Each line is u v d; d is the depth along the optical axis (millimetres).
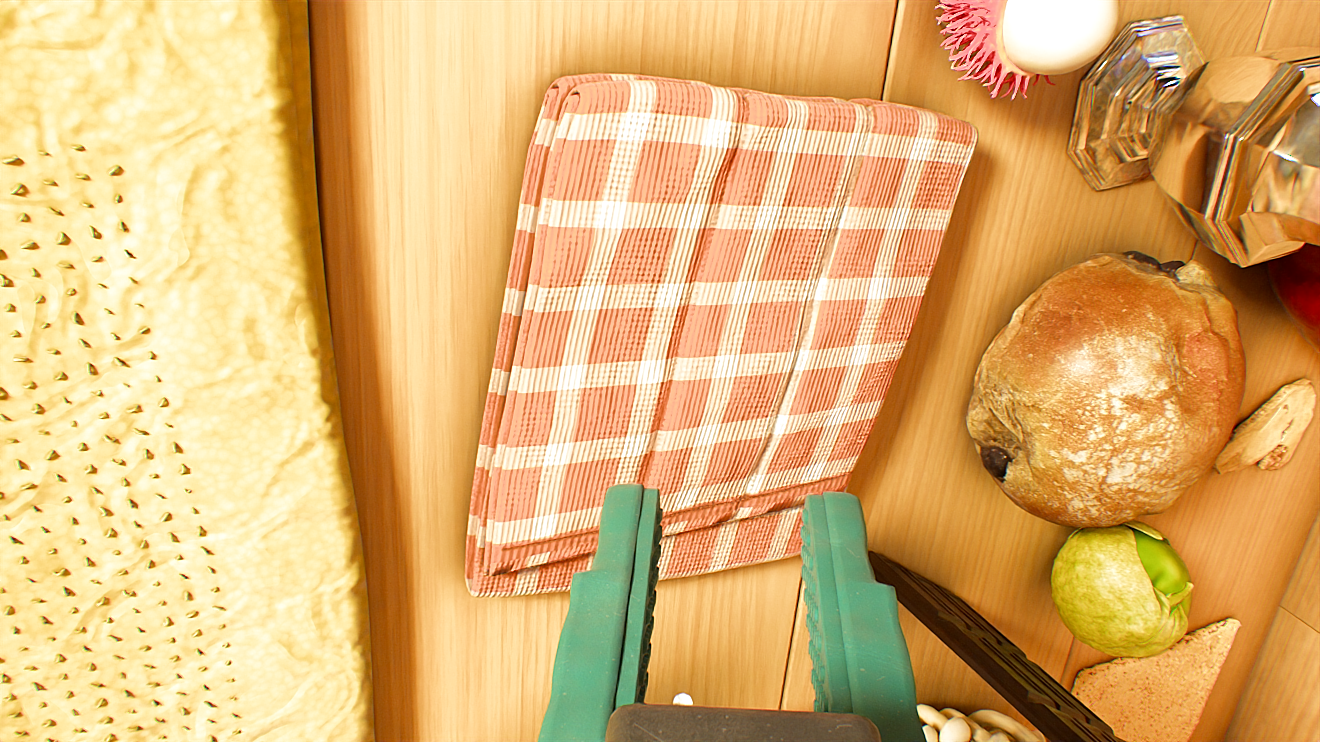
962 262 397
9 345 254
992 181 387
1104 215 421
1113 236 429
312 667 329
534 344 310
